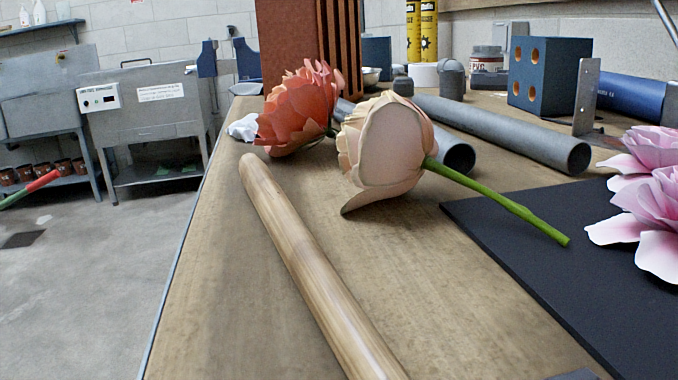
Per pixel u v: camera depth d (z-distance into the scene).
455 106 0.467
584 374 0.098
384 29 1.897
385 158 0.232
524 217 0.214
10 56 2.674
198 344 0.158
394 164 0.234
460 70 0.642
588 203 0.249
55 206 2.717
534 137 0.338
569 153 0.300
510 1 0.884
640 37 0.577
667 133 0.246
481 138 0.429
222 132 0.536
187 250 0.233
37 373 1.202
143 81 2.395
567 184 0.281
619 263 0.182
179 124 2.544
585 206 0.245
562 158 0.305
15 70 2.712
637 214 0.184
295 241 0.189
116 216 2.486
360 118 0.244
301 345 0.155
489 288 0.182
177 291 0.194
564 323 0.150
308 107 0.356
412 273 0.199
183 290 0.195
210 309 0.180
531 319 0.159
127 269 1.865
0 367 1.212
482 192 0.232
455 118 0.460
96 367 1.250
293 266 0.179
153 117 2.490
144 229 2.283
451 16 1.224
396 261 0.211
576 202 0.252
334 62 0.592
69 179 2.696
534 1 0.801
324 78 0.363
